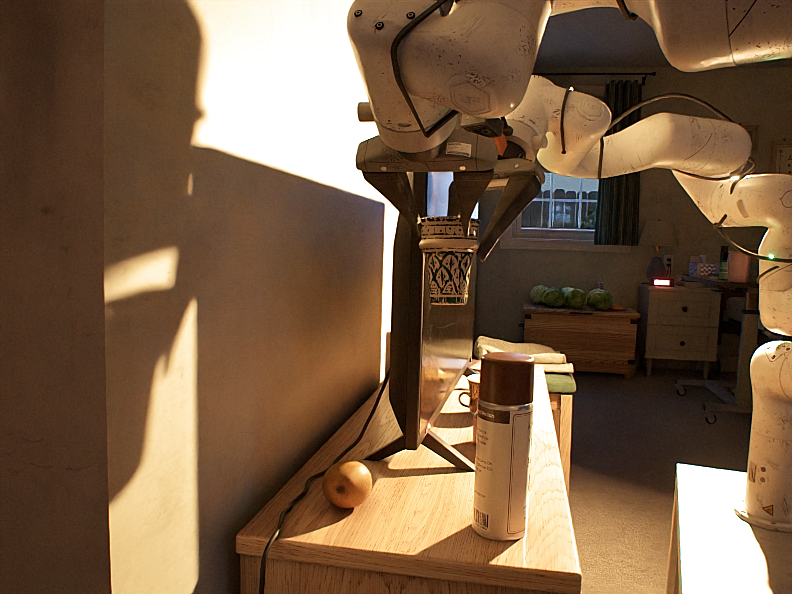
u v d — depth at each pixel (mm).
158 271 605
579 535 2019
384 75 504
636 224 4737
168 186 615
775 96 4556
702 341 4394
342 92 1187
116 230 537
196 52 653
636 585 1721
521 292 5004
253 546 749
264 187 847
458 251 803
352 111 1263
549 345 4502
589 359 4460
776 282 1050
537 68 4841
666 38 396
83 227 524
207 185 692
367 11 486
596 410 3561
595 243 4807
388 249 1675
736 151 986
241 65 759
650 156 988
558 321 4477
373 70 505
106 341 531
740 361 3270
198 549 706
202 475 710
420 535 765
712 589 875
